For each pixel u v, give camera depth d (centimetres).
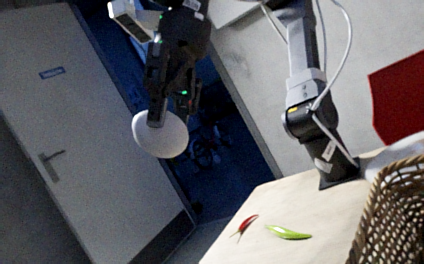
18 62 252.7
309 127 70.2
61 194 244.2
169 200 309.5
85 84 286.6
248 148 501.2
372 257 37.0
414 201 47.4
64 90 271.4
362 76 224.8
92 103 285.5
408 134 120.4
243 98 263.5
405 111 120.0
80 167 260.5
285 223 66.6
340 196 65.7
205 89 943.2
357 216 57.0
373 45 216.6
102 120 287.1
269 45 242.8
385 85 120.4
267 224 69.9
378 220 41.5
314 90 71.1
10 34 255.2
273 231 63.6
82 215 249.9
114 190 274.3
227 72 262.0
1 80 240.2
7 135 283.3
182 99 60.5
